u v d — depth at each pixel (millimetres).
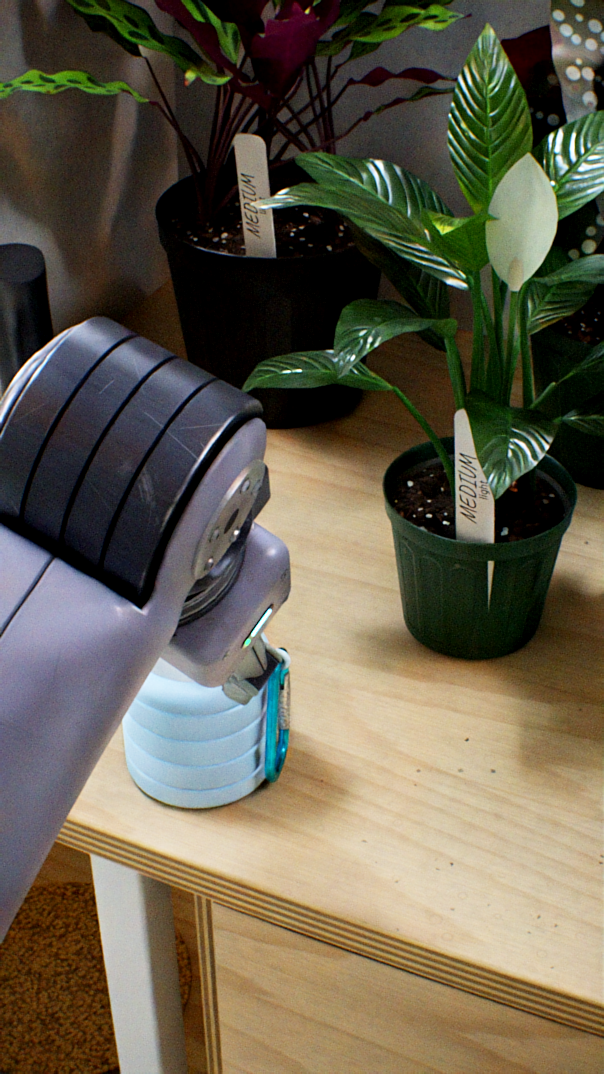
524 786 830
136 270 1223
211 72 890
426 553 867
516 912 762
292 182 1130
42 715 462
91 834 812
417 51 1102
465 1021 769
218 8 958
